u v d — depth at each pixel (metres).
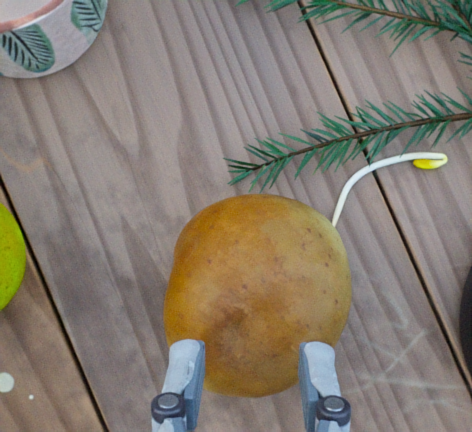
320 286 0.304
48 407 0.357
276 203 0.314
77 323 0.361
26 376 0.358
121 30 0.373
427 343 0.374
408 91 0.382
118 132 0.369
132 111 0.370
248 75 0.376
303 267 0.302
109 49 0.372
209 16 0.377
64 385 0.359
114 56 0.371
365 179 0.377
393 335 0.373
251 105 0.375
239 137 0.374
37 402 0.357
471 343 0.355
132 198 0.367
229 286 0.297
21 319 0.359
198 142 0.372
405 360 0.373
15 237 0.321
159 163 0.370
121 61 0.372
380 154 0.379
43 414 0.357
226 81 0.375
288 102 0.377
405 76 0.383
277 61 0.378
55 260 0.362
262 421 0.365
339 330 0.315
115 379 0.361
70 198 0.365
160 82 0.372
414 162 0.377
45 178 0.365
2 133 0.365
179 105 0.372
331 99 0.379
